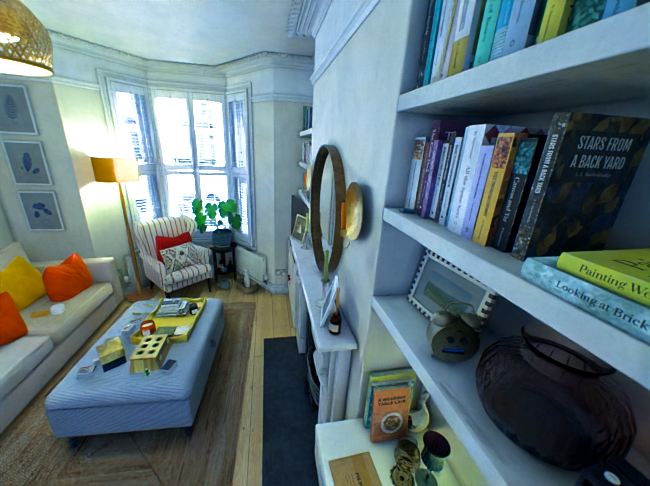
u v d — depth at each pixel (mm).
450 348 665
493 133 540
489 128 535
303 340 2565
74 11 1940
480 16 548
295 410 2045
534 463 467
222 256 3996
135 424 1680
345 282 1317
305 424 1945
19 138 2612
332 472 981
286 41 2306
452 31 602
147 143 3399
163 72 3228
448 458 1026
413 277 988
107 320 2963
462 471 952
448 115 807
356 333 1163
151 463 1669
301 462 1710
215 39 2338
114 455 1703
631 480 366
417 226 681
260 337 2815
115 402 1601
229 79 3330
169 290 3114
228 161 3652
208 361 2115
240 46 2477
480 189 546
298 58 2692
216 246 3731
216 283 3711
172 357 1877
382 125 872
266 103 2978
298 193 3280
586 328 321
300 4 1666
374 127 937
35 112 2567
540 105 587
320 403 1561
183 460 1691
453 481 975
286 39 2263
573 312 335
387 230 904
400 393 1070
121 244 3325
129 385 1646
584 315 323
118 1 1768
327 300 1301
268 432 1879
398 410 1083
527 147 461
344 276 1333
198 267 3319
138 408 1642
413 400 1216
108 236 3180
